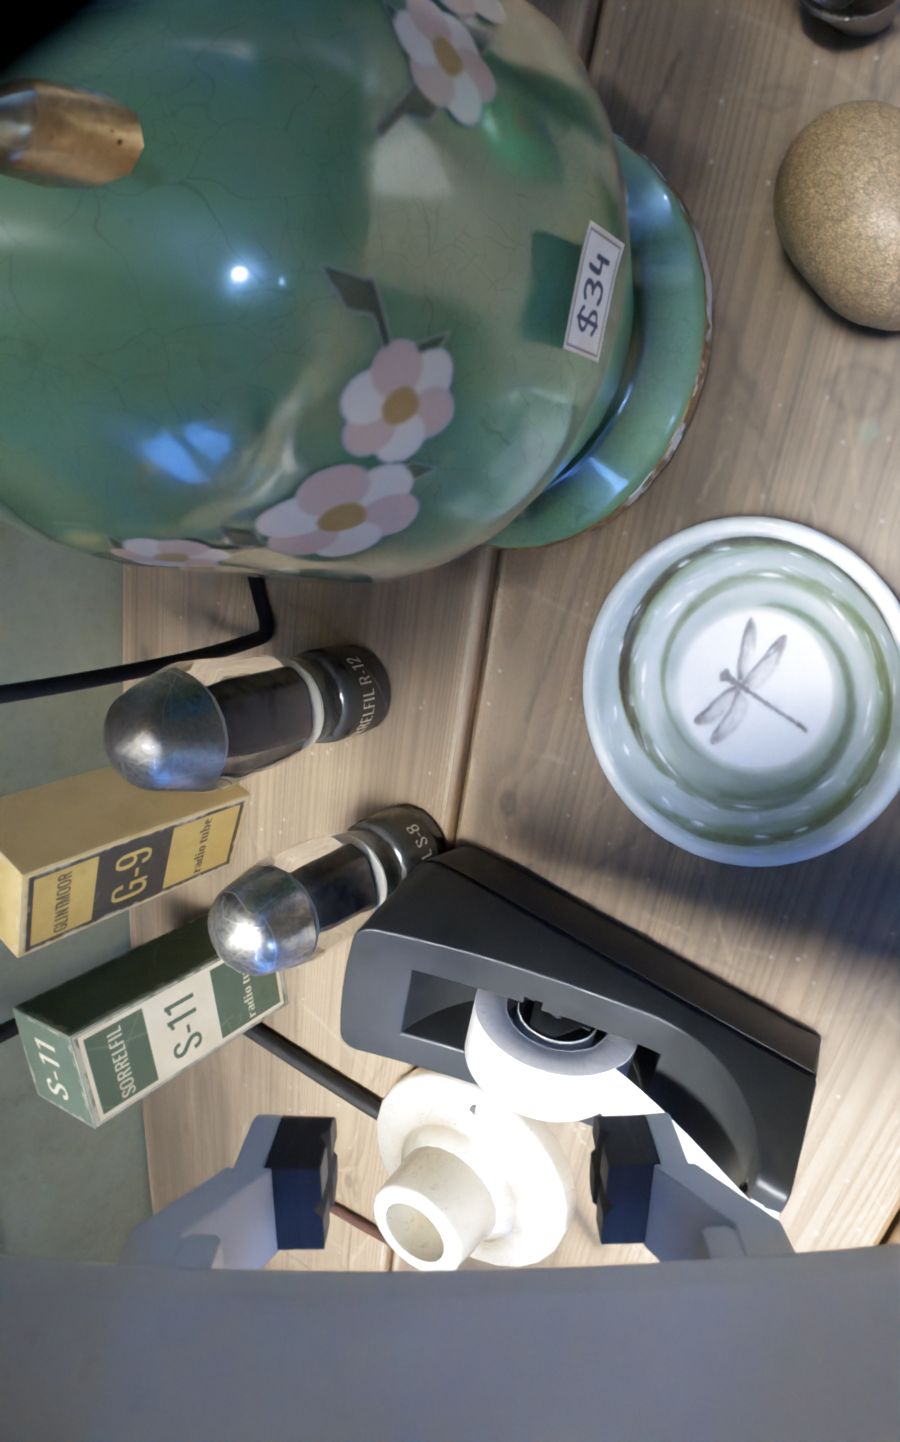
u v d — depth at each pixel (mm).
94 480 112
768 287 208
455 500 154
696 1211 132
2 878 271
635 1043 257
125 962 335
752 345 215
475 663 284
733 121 199
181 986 325
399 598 289
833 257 163
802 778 232
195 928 367
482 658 286
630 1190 141
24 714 339
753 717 234
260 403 109
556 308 137
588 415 168
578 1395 86
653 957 272
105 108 78
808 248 166
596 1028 252
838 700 222
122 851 302
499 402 140
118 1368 81
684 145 207
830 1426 83
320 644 312
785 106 193
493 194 116
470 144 110
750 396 218
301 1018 382
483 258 119
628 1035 250
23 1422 72
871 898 242
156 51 80
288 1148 135
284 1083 403
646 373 212
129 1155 492
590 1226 333
